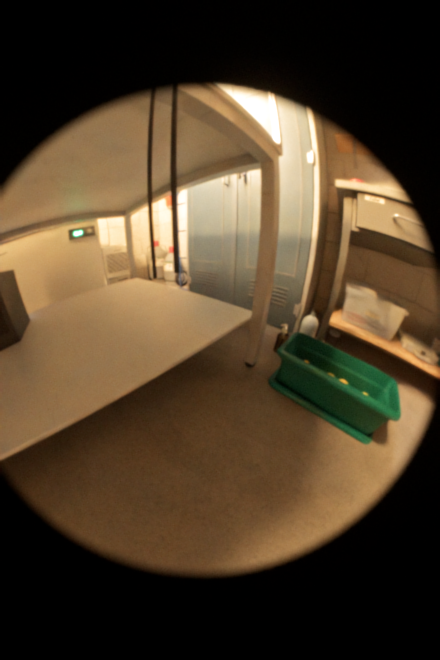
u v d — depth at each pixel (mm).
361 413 311
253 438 400
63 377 298
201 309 632
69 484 226
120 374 324
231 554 129
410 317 466
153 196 688
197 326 512
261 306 529
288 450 349
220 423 454
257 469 317
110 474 288
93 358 367
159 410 494
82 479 252
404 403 331
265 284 487
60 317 615
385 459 202
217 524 199
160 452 368
